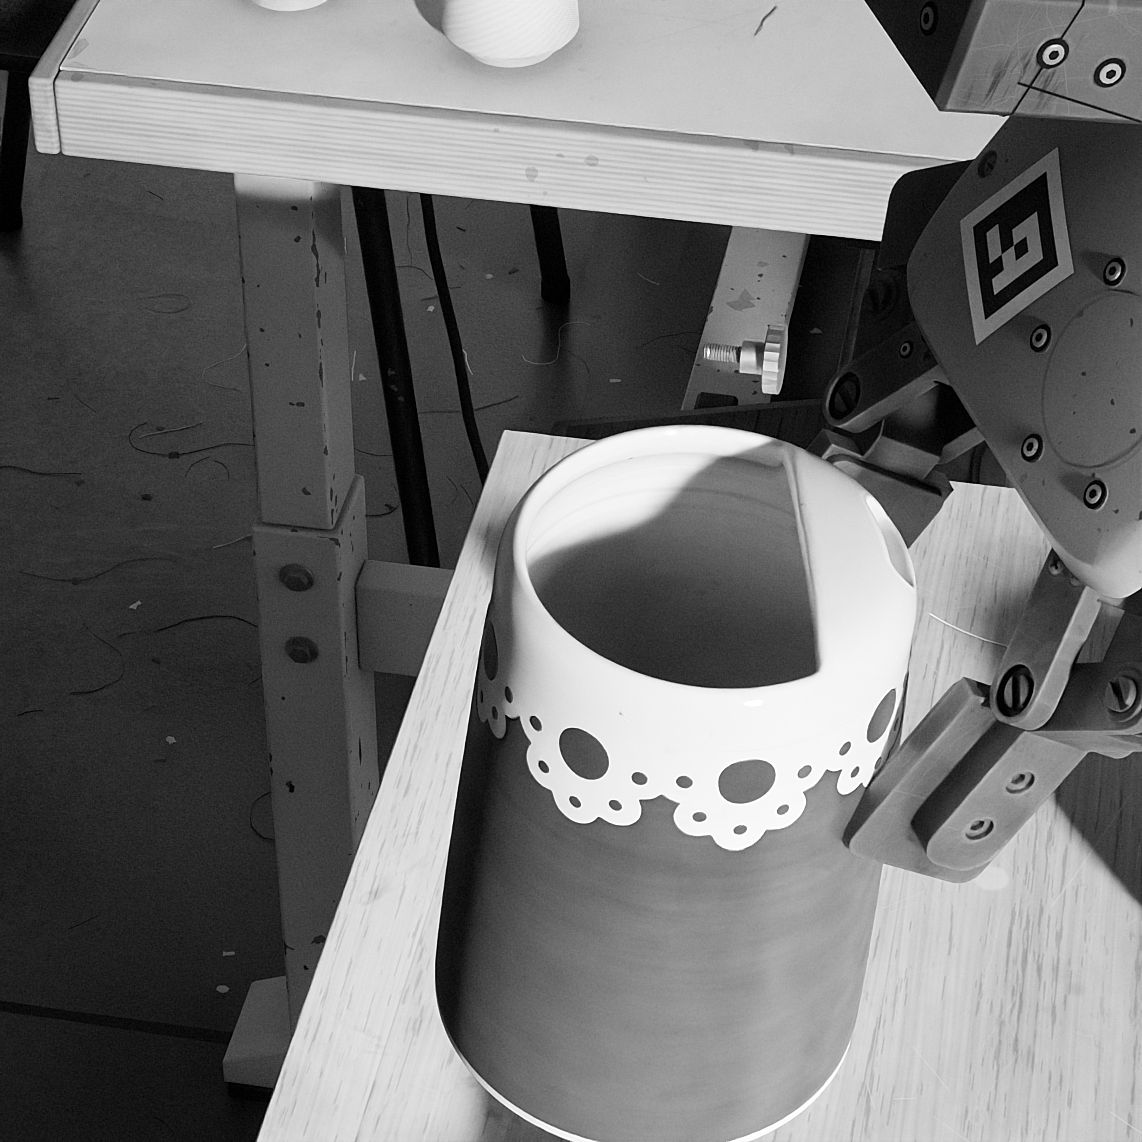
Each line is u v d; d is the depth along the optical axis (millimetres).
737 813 582
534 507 598
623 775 579
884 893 1018
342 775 1832
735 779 576
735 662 658
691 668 662
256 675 2309
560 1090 634
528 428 2534
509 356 2607
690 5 1540
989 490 1175
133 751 2247
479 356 2607
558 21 1480
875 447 635
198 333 2629
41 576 2391
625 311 2656
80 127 1496
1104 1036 972
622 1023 616
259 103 1472
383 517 2448
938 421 643
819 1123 945
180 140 1491
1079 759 591
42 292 2671
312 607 1759
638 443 614
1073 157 587
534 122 1459
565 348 2616
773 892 598
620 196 1467
